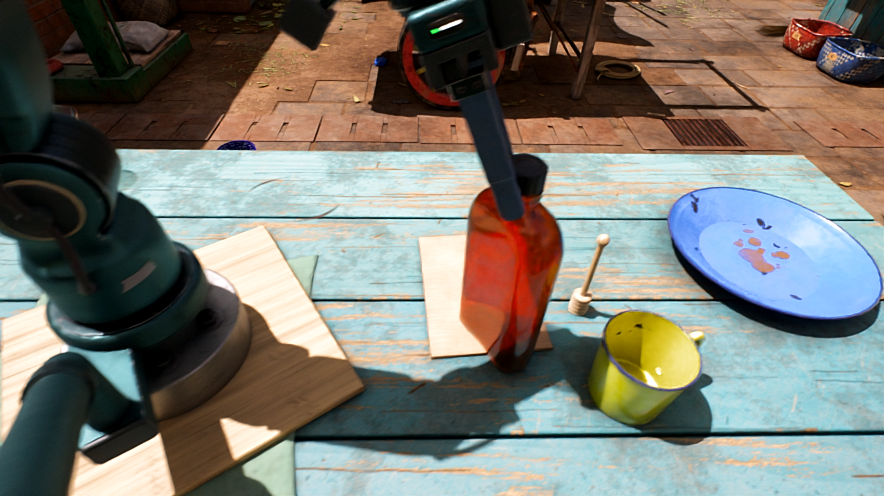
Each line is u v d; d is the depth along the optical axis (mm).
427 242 563
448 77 246
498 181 290
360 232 581
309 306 478
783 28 3346
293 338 448
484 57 232
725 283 496
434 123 2251
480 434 394
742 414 411
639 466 376
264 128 2177
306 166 687
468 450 382
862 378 441
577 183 671
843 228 608
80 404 212
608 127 2261
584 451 384
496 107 311
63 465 163
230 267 516
